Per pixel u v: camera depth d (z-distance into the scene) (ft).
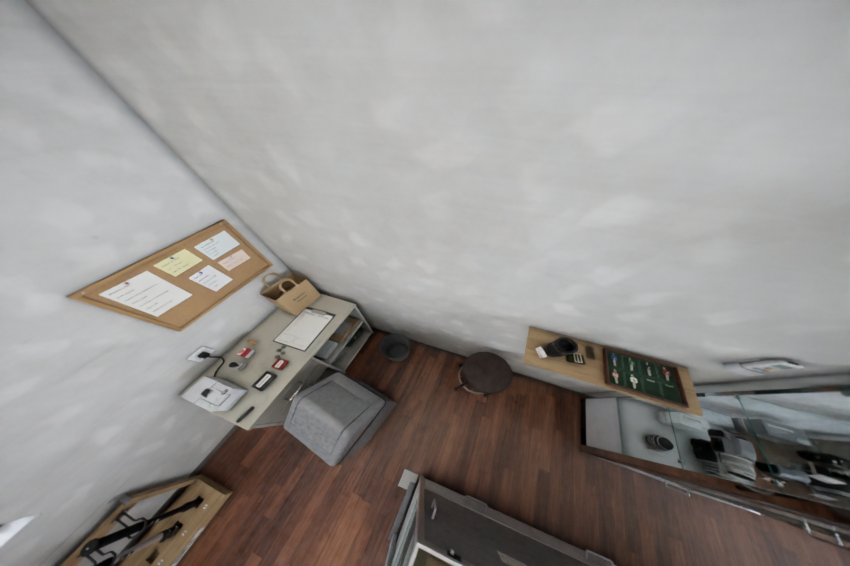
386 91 1.368
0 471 2.345
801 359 2.157
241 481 4.592
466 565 2.192
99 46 1.740
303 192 2.447
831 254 1.339
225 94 1.740
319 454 3.341
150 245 2.712
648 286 2.002
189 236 3.002
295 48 1.331
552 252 2.027
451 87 1.248
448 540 2.529
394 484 4.558
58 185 2.019
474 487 4.525
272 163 2.220
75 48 1.826
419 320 4.884
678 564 3.852
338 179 2.116
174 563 3.797
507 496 4.434
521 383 5.912
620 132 1.179
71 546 3.170
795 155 1.048
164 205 2.688
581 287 2.299
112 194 2.309
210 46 1.476
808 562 3.864
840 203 1.137
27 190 1.900
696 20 0.840
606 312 2.516
